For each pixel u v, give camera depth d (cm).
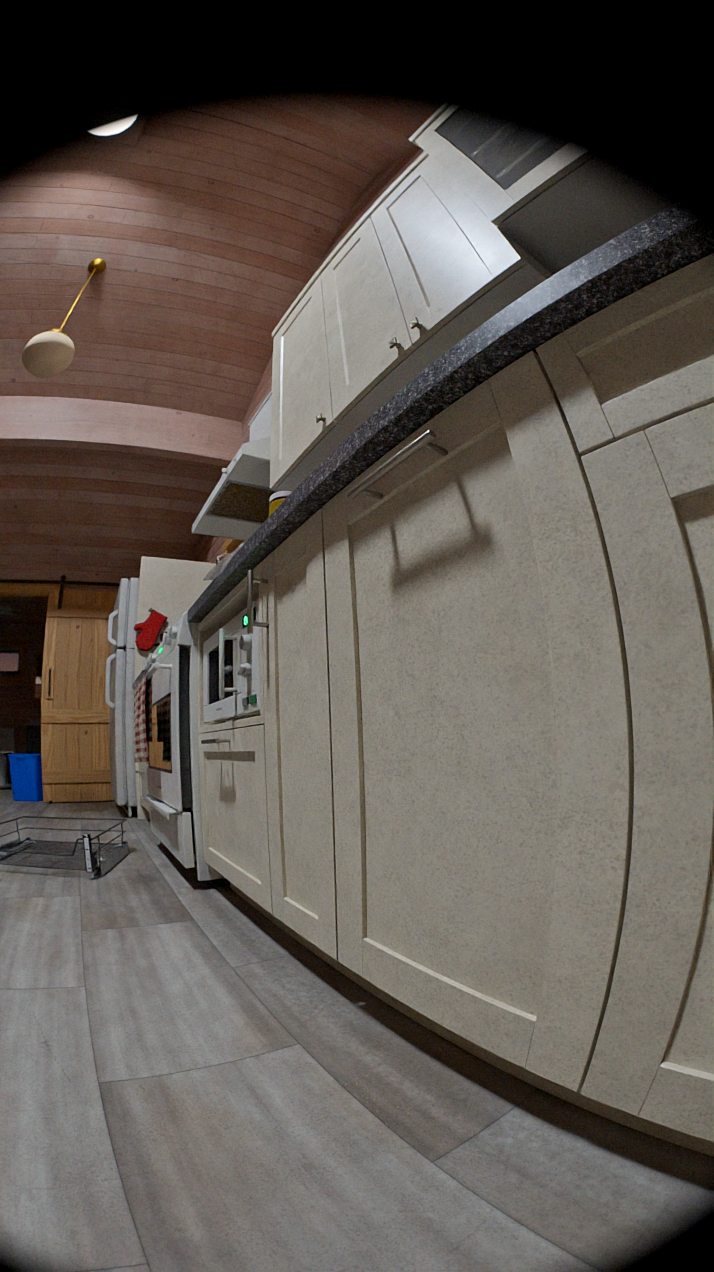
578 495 31.3
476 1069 45.0
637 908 26.9
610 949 28.3
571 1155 24.6
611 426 26.8
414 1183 26.1
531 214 42.1
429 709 50.7
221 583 106.6
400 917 54.1
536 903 36.6
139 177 102.7
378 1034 57.2
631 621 28.5
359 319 101.1
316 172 124.4
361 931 60.3
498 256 52.5
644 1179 17.1
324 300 118.8
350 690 63.5
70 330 189.0
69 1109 33.8
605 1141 24.7
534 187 34.4
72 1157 25.7
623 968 26.8
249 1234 19.6
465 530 44.7
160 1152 30.0
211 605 123.5
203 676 135.7
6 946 76.9
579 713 33.1
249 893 100.2
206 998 68.8
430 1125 35.3
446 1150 30.5
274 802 86.6
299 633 79.1
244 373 265.5
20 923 91.6
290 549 80.9
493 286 58.6
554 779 36.0
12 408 213.5
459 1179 25.6
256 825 97.3
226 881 145.9
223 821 118.6
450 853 47.1
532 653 38.2
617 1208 15.1
